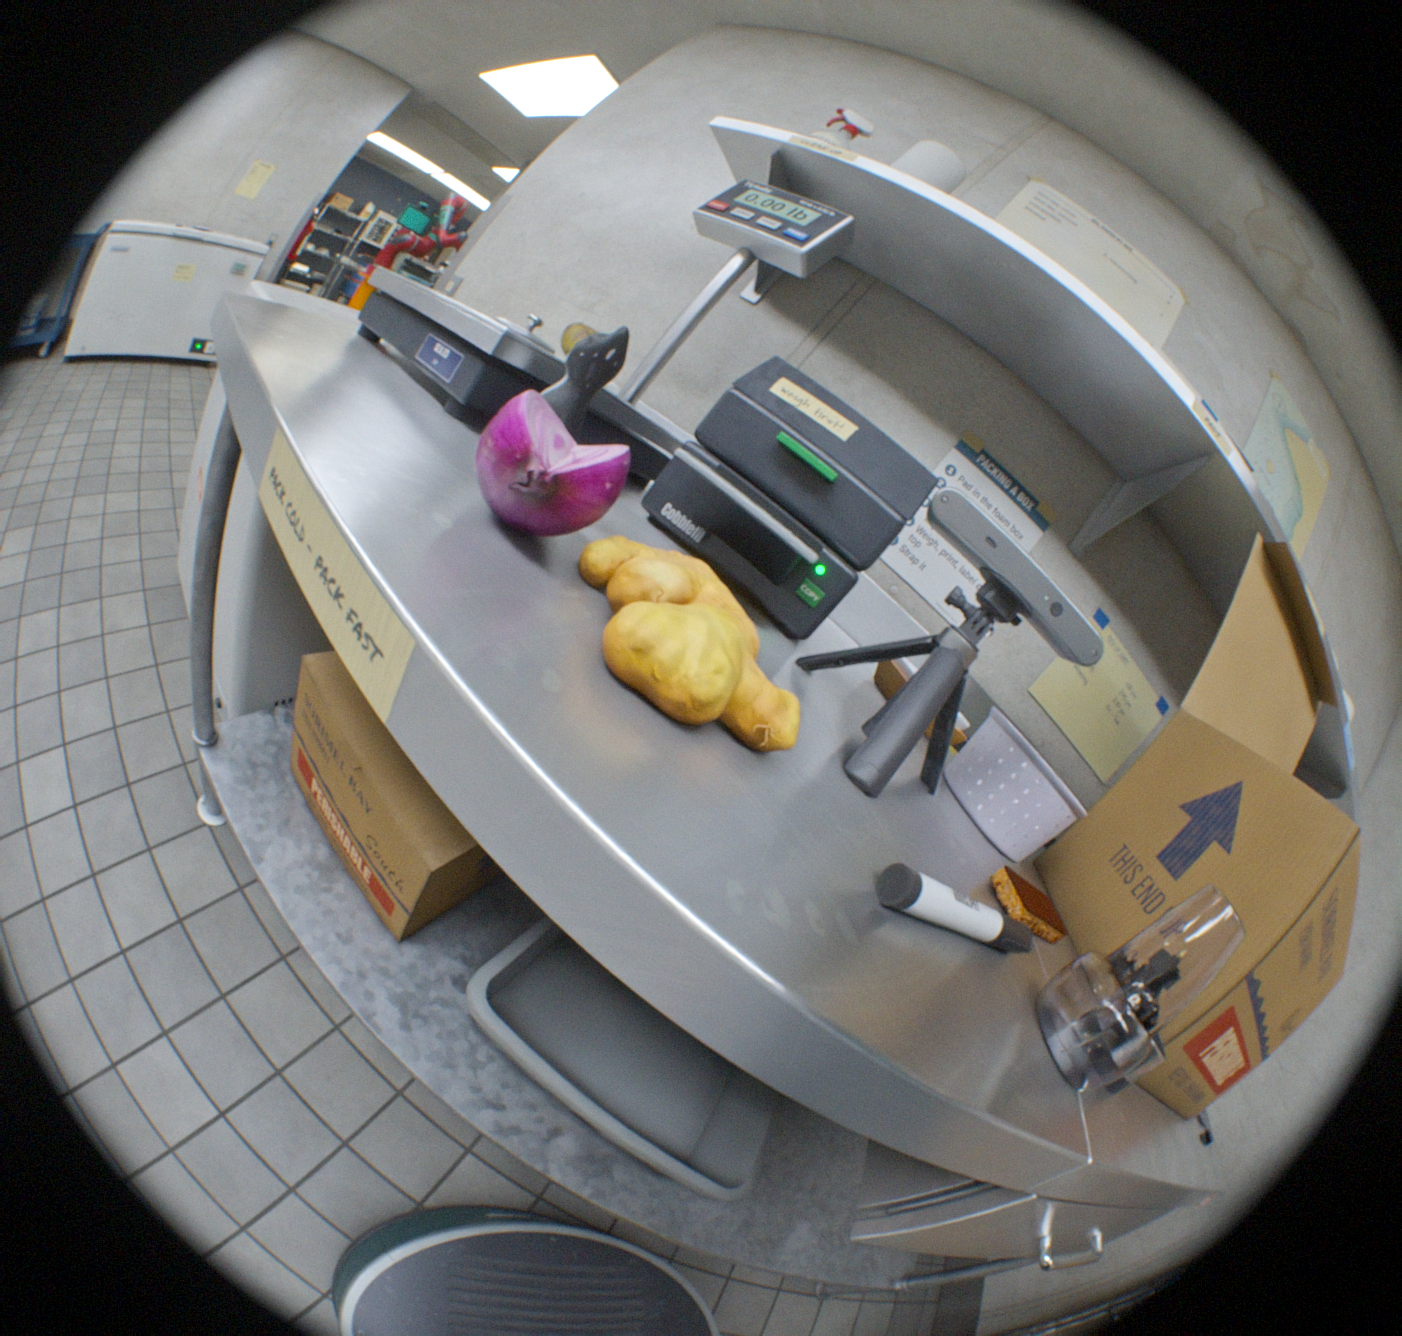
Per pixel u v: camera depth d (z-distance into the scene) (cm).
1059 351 44.5
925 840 24.1
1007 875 24.7
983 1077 9.9
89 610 42.2
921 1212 12.4
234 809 45.1
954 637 26.5
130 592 56.5
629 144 67.7
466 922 62.7
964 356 62.1
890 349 66.4
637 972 10.8
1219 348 36.9
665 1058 62.8
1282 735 28.9
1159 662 59.7
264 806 49.8
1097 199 37.0
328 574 12.1
